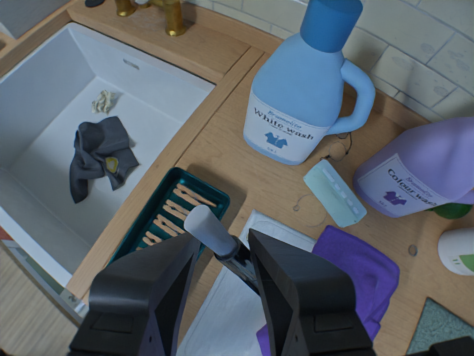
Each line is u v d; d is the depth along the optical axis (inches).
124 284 2.48
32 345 13.30
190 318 12.54
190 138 16.87
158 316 3.51
